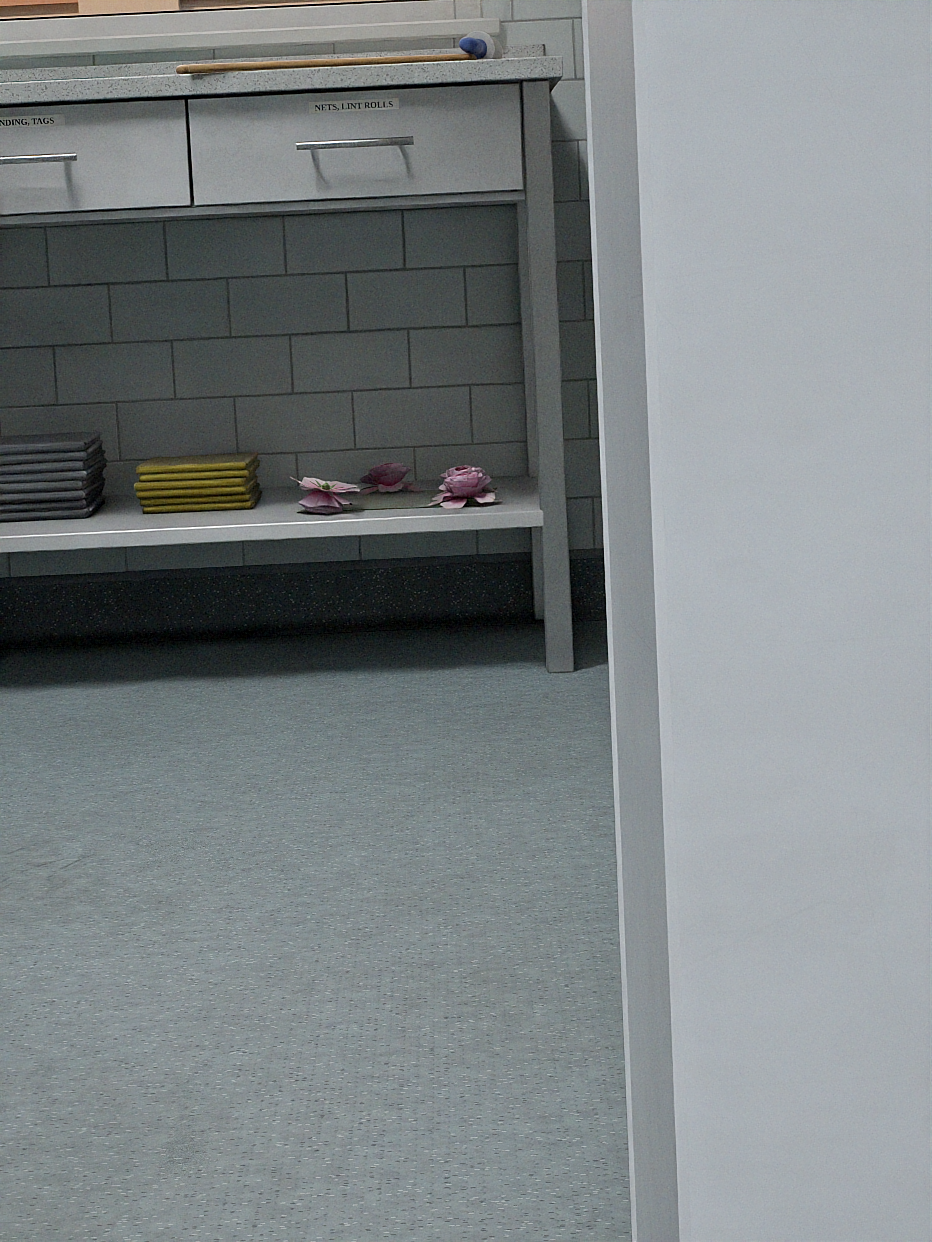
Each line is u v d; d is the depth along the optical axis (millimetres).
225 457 4360
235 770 3435
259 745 3598
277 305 4608
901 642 487
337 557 4667
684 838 492
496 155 3957
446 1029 2271
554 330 3998
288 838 3028
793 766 490
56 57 4548
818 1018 497
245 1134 2028
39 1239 1832
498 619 4662
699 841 492
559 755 3431
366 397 4630
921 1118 499
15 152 3952
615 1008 2308
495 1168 1928
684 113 474
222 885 2821
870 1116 499
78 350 4615
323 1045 2243
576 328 4617
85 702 4010
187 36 4521
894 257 478
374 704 3872
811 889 493
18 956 2575
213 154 3954
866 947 495
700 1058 497
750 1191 501
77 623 4678
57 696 4076
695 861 492
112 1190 1921
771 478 483
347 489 4521
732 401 481
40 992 2445
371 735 3632
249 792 3293
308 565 4666
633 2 473
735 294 478
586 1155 1946
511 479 4559
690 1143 500
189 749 3594
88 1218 1867
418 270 4602
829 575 485
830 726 489
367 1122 2042
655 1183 584
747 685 488
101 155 3953
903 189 476
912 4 472
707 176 476
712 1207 501
